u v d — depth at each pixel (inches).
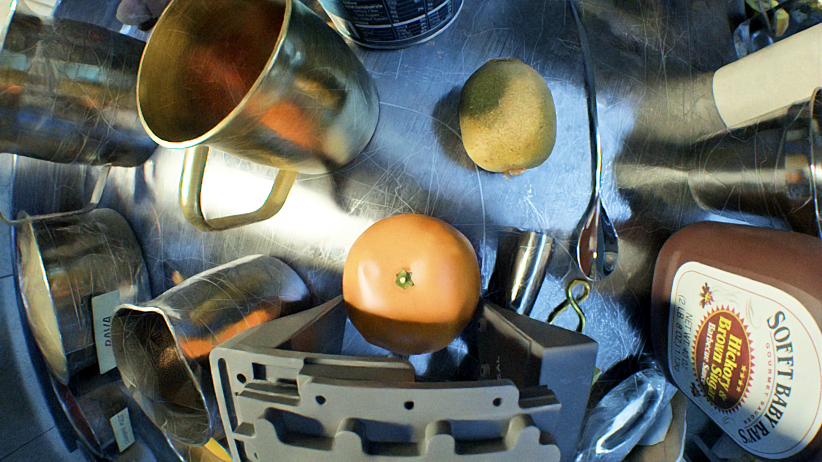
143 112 2.93
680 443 13.73
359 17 4.91
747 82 3.65
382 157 6.62
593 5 5.43
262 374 2.91
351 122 5.09
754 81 3.40
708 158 4.63
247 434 2.19
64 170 7.28
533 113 4.53
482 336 5.30
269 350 2.96
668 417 15.46
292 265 7.21
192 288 4.52
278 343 3.19
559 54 5.78
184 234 7.65
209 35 3.73
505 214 6.40
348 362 2.89
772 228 2.87
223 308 4.53
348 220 6.88
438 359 6.97
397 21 5.06
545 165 6.16
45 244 4.35
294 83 3.29
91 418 6.03
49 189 6.70
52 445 6.58
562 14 5.62
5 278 5.05
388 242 5.15
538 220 6.31
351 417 2.36
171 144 2.85
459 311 5.00
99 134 5.04
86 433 6.84
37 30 2.11
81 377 6.61
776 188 2.59
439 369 6.99
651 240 5.93
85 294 5.33
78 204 8.50
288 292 6.28
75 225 5.72
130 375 3.80
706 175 4.76
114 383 7.95
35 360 6.30
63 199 7.62
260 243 7.27
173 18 2.90
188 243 7.66
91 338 5.41
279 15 4.26
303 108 3.73
